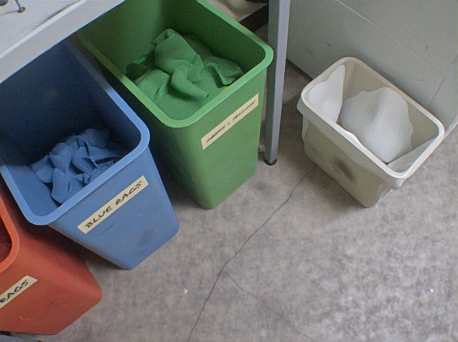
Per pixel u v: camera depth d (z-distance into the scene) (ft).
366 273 3.690
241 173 3.902
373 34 3.376
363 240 3.840
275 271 3.756
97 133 3.261
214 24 3.001
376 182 3.417
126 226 3.037
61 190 3.058
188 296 3.689
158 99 2.976
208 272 3.786
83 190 2.282
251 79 2.693
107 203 2.585
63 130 3.556
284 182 4.171
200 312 3.615
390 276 3.658
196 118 2.465
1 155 2.469
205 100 3.041
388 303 3.543
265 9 4.986
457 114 3.163
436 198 3.987
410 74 3.321
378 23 3.249
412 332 3.399
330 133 3.395
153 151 4.088
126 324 3.588
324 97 3.766
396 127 3.652
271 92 3.177
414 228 3.858
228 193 4.039
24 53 1.277
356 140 3.230
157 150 3.802
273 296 3.649
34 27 1.263
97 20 2.962
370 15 3.262
